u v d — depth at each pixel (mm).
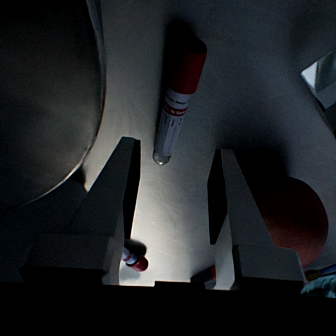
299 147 231
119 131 185
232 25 148
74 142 107
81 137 106
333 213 335
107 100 167
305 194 215
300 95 190
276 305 63
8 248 158
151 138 194
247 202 97
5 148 104
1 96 90
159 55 152
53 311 56
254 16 147
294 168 252
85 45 82
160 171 222
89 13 77
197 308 58
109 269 71
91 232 80
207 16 143
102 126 180
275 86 181
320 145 234
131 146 107
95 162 203
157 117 182
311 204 212
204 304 59
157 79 162
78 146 109
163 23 141
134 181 101
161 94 170
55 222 180
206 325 56
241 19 147
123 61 151
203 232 314
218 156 113
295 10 149
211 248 350
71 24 78
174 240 316
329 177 274
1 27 76
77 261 70
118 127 183
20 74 85
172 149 191
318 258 448
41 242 72
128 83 161
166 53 152
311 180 272
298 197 212
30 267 68
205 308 59
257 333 59
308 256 219
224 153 113
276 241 205
